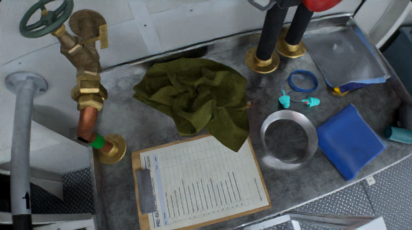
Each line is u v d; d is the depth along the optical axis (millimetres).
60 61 546
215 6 541
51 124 758
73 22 452
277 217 1133
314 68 644
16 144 467
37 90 596
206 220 480
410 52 828
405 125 519
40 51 489
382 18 781
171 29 573
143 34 555
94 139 458
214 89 626
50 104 696
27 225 403
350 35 693
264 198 494
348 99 596
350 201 1264
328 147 527
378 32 835
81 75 390
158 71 656
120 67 615
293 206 487
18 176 437
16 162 448
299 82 626
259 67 647
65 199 1344
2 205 1098
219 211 487
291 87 620
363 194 1275
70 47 349
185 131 571
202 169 529
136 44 584
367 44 654
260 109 595
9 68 493
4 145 828
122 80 656
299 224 1231
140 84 640
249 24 641
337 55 653
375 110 578
